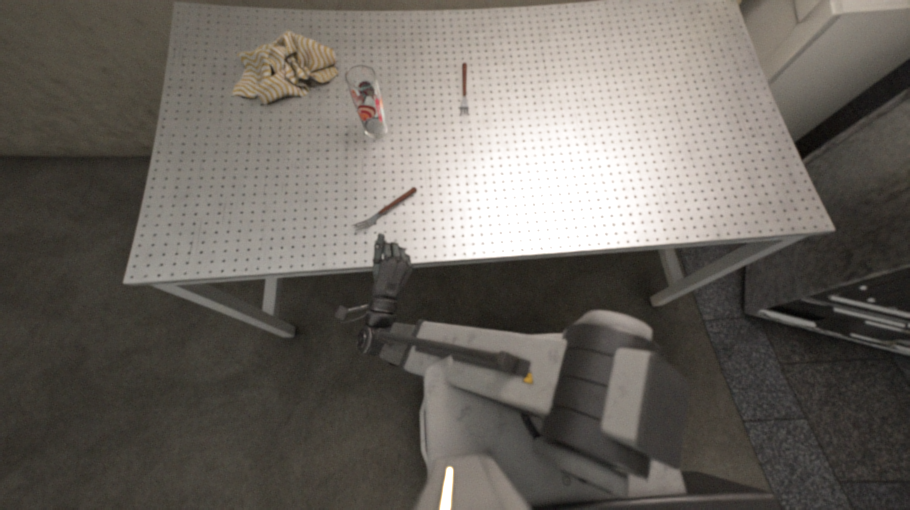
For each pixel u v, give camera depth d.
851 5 1.302
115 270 1.726
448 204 1.010
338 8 1.343
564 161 1.070
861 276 1.284
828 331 1.670
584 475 0.391
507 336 0.535
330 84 1.132
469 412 0.562
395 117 1.102
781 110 1.629
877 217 1.299
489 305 1.725
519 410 0.518
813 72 1.475
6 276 1.705
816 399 1.639
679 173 1.066
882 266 1.237
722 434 1.578
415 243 0.966
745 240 1.053
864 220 1.334
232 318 1.667
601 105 1.142
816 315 1.629
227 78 1.120
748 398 1.627
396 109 1.112
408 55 1.183
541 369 0.470
